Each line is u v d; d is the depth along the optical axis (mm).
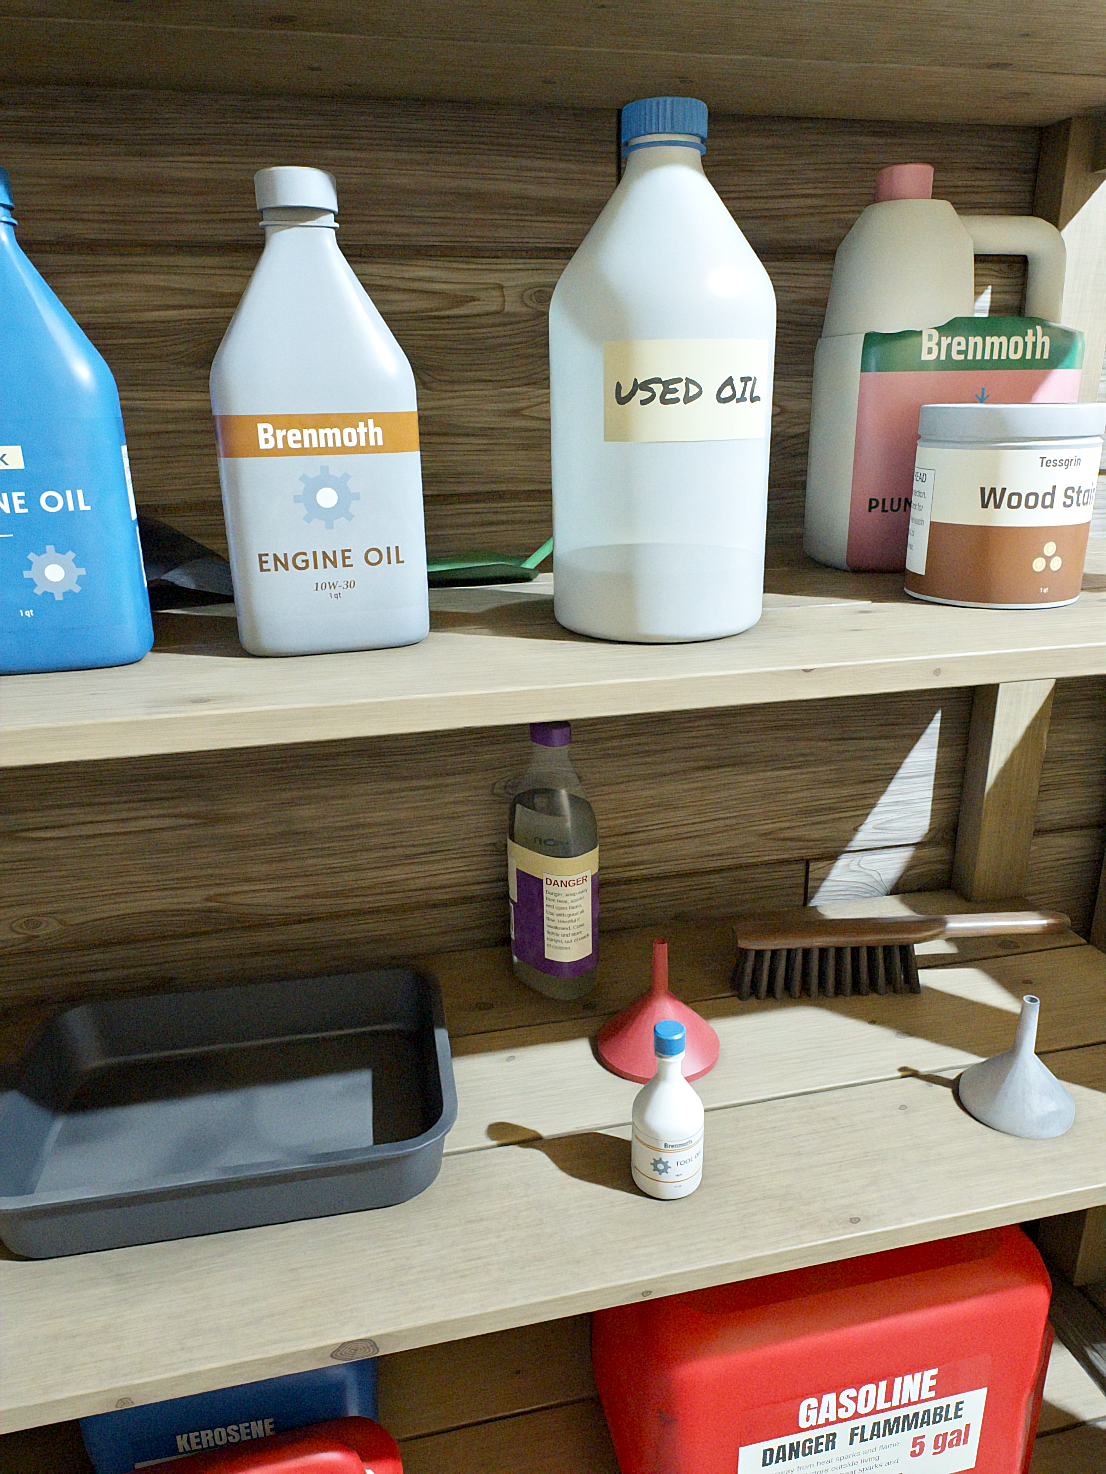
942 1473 877
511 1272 623
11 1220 616
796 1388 802
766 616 624
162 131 730
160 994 818
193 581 672
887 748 1032
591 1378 1044
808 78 716
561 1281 616
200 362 782
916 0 576
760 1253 634
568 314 524
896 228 696
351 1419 835
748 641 562
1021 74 716
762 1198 677
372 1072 804
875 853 1071
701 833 1014
